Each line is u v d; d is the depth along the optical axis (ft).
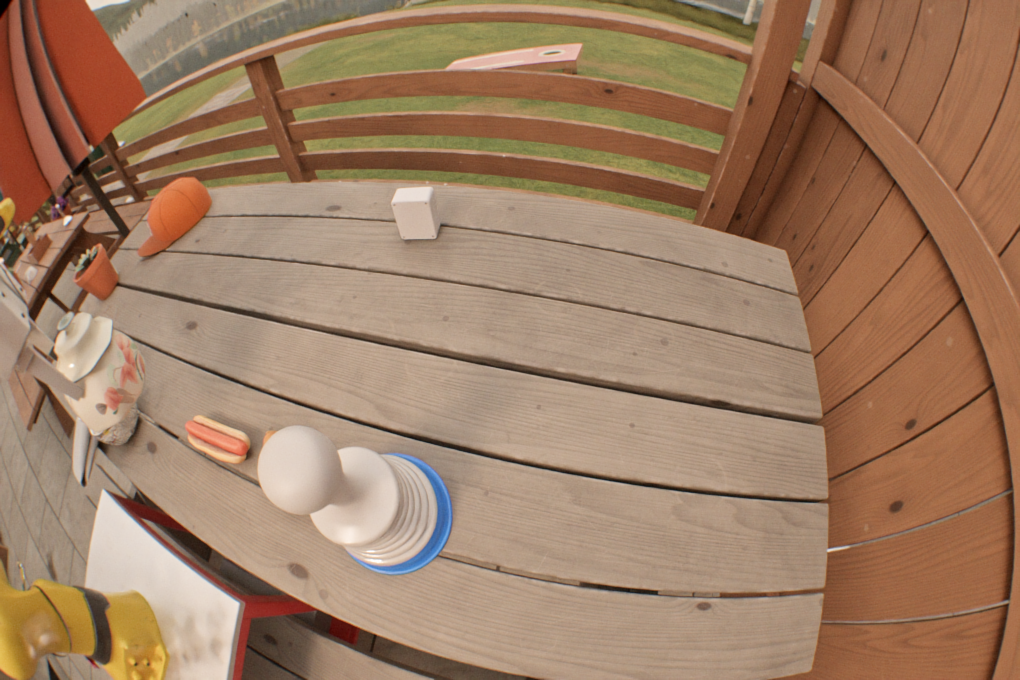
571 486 1.381
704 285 1.888
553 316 1.777
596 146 3.591
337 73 10.800
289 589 1.130
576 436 1.483
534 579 1.211
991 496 0.597
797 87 2.257
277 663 1.650
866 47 1.360
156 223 2.045
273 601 1.421
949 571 0.695
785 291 1.902
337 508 0.911
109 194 5.242
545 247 2.012
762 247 2.067
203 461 1.374
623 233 2.078
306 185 2.436
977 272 0.792
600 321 1.762
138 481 1.272
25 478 2.808
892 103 1.301
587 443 1.467
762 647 0.984
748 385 1.582
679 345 1.694
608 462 1.426
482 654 1.055
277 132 3.853
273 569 1.164
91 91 1.469
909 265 1.415
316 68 11.741
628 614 1.122
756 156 2.777
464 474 1.406
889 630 0.899
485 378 1.616
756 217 3.657
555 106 8.064
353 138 7.509
